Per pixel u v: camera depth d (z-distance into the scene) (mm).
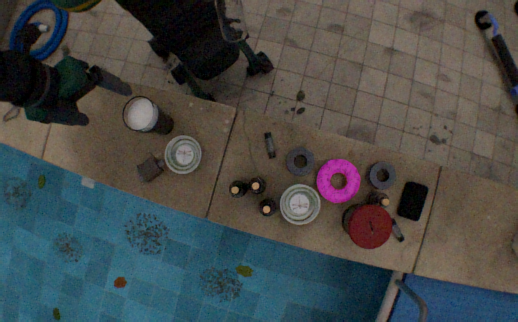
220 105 775
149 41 1608
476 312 751
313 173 741
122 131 792
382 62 1596
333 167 704
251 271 856
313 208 722
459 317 755
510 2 1554
